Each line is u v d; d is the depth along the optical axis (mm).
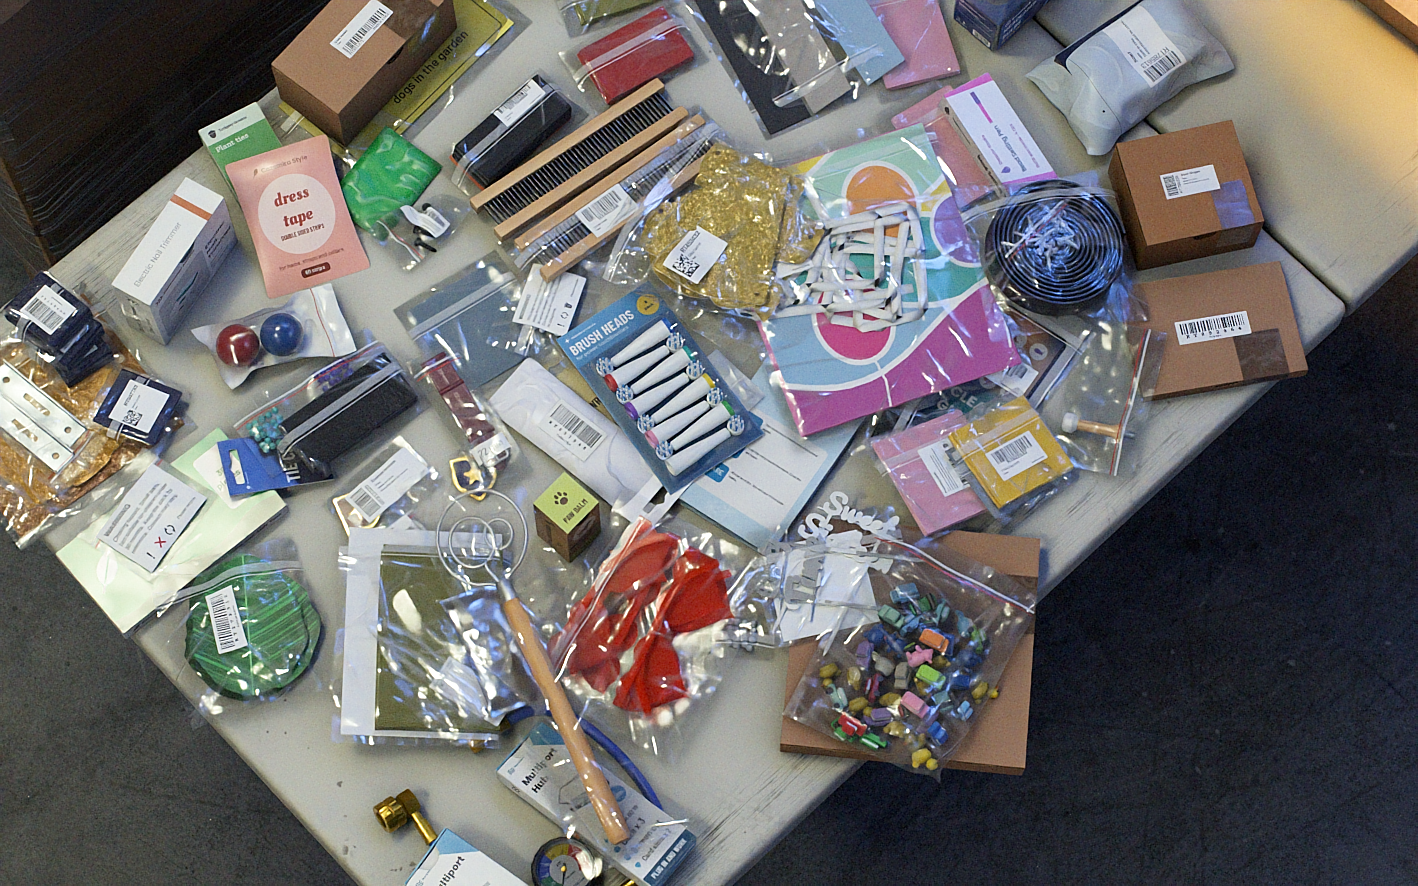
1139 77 2678
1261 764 3283
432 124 2706
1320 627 3333
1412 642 3328
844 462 2605
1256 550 3361
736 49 2730
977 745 2502
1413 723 3299
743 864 2495
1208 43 2698
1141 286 2645
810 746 2501
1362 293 2663
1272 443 3402
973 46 2735
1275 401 3419
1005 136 2673
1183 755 3285
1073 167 2697
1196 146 2645
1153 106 2705
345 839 2496
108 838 3248
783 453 2594
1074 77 2682
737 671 2544
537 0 2747
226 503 2573
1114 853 3250
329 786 2510
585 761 2455
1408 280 3468
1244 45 2737
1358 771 3281
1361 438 3405
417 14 2665
